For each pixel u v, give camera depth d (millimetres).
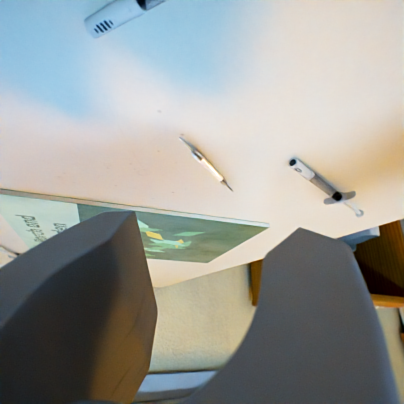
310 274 71
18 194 253
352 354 50
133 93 147
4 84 142
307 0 103
